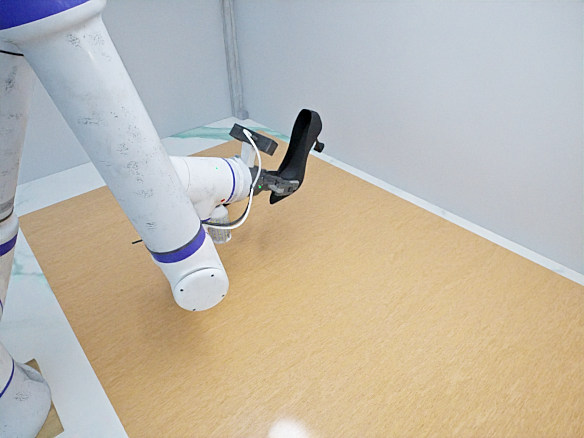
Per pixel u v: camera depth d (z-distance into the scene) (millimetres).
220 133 1729
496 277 984
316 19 1309
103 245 1116
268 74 1617
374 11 1134
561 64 843
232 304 929
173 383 767
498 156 1030
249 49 1646
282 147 1602
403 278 988
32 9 392
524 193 1017
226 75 1772
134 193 559
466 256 1049
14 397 646
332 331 861
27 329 881
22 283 999
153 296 954
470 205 1152
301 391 749
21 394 661
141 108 529
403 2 1057
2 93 544
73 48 437
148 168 550
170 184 588
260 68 1642
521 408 713
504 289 950
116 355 821
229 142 1650
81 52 443
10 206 662
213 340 848
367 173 1417
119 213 1243
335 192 1319
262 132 1726
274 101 1660
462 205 1172
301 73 1468
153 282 993
